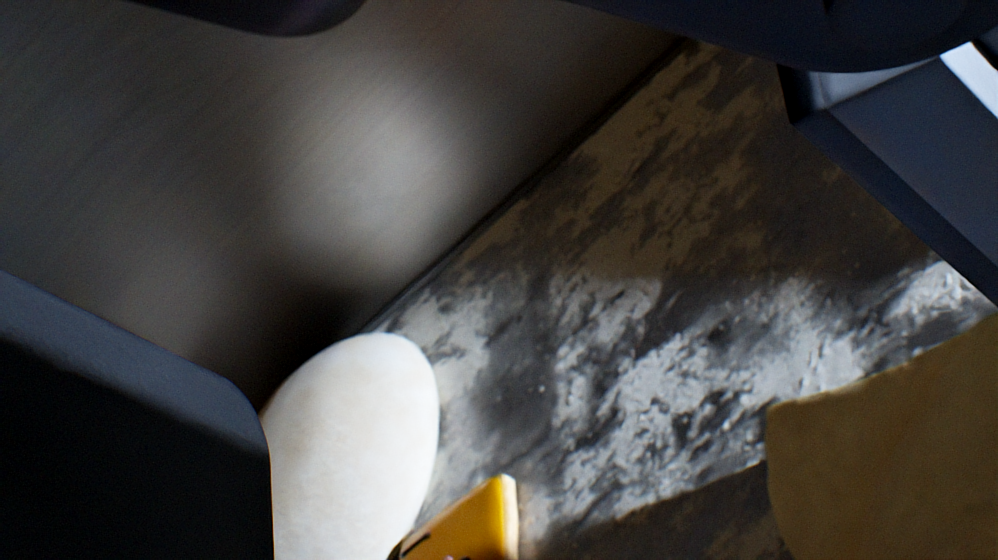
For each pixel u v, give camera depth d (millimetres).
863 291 641
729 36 73
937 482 539
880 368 618
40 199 825
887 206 86
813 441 596
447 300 845
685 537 650
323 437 796
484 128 818
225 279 860
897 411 574
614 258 761
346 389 808
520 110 813
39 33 772
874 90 79
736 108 748
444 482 778
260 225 842
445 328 835
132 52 780
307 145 817
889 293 631
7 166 812
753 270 692
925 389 569
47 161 812
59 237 838
